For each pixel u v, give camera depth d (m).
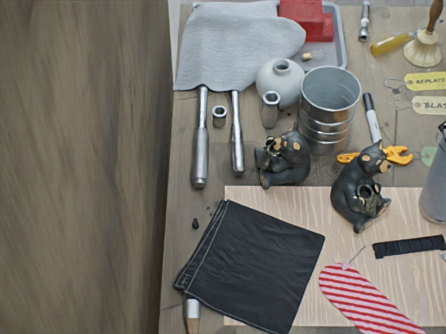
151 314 1.353
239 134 1.388
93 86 0.733
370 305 1.192
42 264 0.530
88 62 0.704
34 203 0.507
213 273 1.225
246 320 1.176
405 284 1.218
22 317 0.477
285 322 1.171
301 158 1.271
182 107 1.460
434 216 1.269
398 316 1.180
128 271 1.018
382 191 1.333
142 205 1.189
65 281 0.609
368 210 1.269
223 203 1.314
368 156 1.220
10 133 0.447
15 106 0.458
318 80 1.371
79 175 0.666
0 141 0.427
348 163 1.268
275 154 1.309
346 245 1.264
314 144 1.365
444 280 1.222
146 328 1.265
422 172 1.362
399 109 1.457
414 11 1.637
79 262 0.668
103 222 0.802
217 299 1.196
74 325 0.646
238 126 1.398
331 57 1.542
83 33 0.677
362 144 1.403
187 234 1.280
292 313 1.180
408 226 1.287
